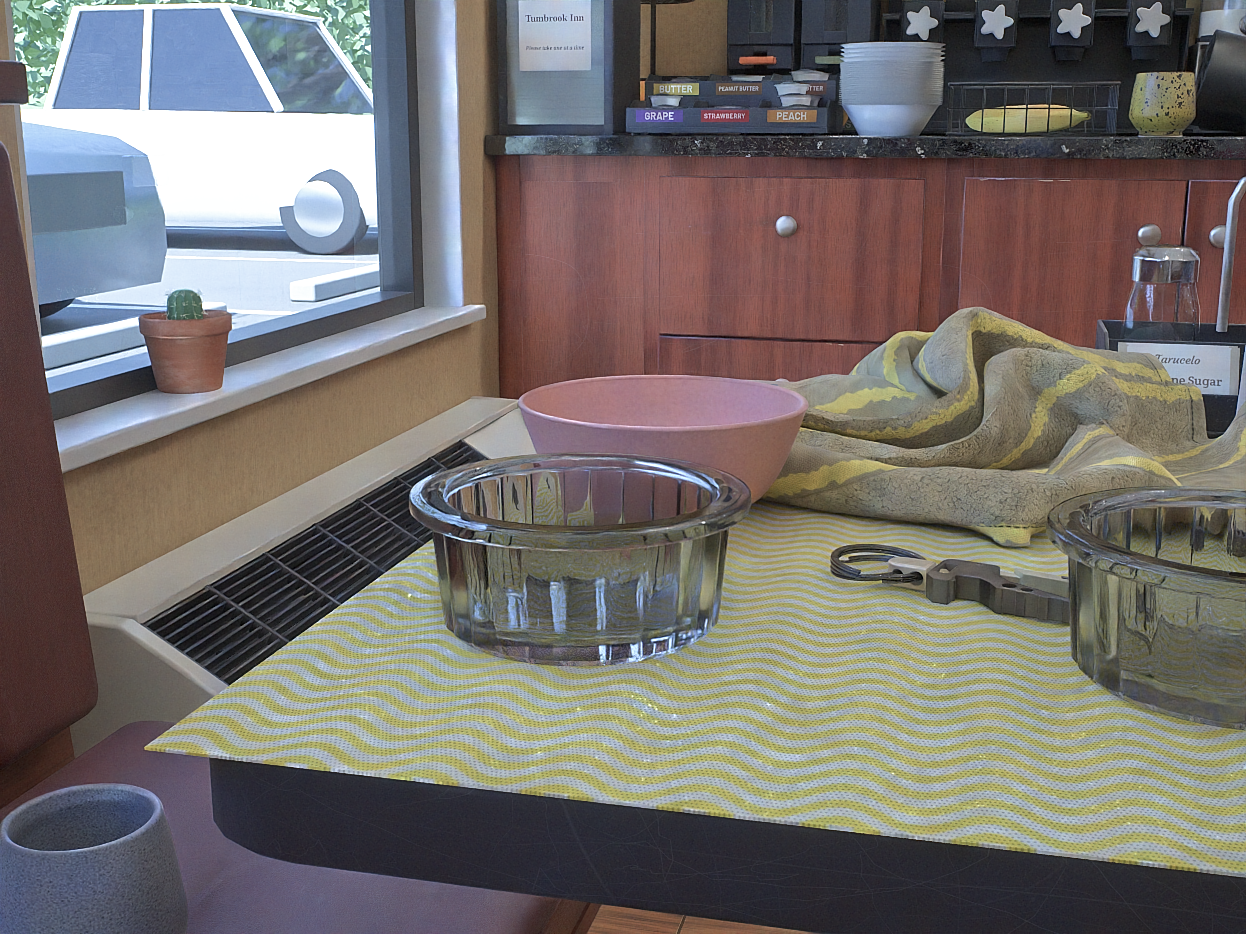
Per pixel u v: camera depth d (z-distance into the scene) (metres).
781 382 0.928
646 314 2.238
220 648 1.267
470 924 0.813
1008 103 2.576
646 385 0.630
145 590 1.276
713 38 2.709
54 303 6.819
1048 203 2.040
